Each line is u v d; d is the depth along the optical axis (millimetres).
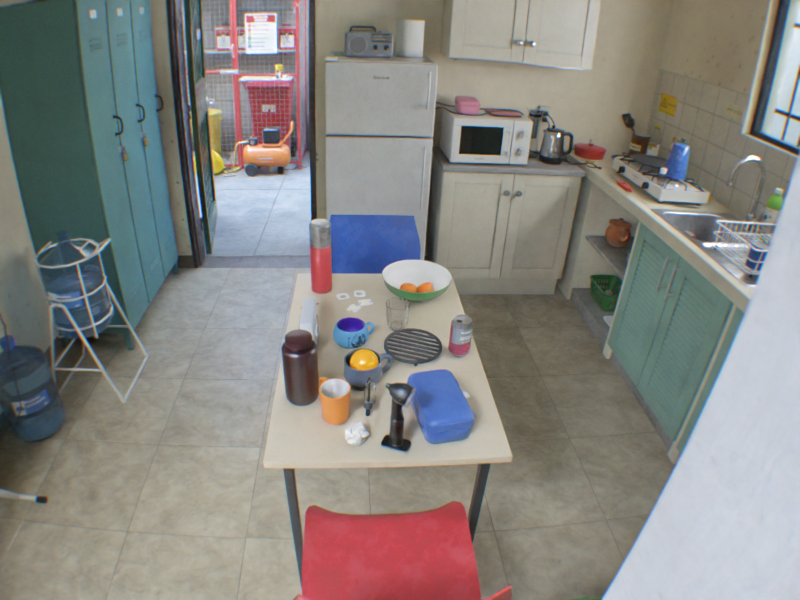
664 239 2225
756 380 432
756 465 423
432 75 2466
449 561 1279
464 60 3041
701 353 1979
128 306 2604
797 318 384
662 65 3090
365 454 1227
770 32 2150
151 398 2381
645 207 2446
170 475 1991
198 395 2431
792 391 386
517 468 2146
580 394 2586
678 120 2966
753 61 2257
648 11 2945
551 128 3043
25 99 2000
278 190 5048
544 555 1773
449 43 2726
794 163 2053
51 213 2277
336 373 1490
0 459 1921
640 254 2477
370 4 2837
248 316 3064
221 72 5096
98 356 2624
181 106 3047
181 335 2852
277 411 1337
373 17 2875
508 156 2950
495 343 2954
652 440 2302
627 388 2637
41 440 2056
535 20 2674
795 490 371
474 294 3433
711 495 485
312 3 2801
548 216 3143
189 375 2555
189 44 3027
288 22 5619
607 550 1787
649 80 3169
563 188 3060
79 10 1872
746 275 1850
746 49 2296
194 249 3486
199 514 1842
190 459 2077
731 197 2518
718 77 2547
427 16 2897
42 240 2338
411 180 2723
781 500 386
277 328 2973
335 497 1972
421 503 1970
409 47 2710
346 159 2638
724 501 463
